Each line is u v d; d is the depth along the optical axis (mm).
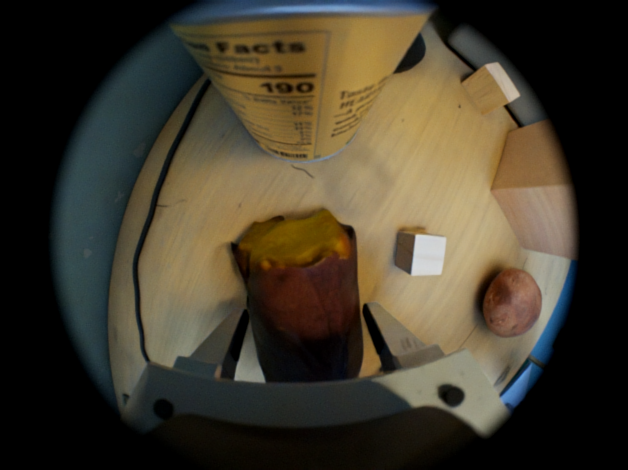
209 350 70
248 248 94
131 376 147
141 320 136
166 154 120
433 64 114
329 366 82
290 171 125
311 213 129
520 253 139
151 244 128
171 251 129
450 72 115
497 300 107
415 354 62
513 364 165
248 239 96
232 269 132
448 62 113
